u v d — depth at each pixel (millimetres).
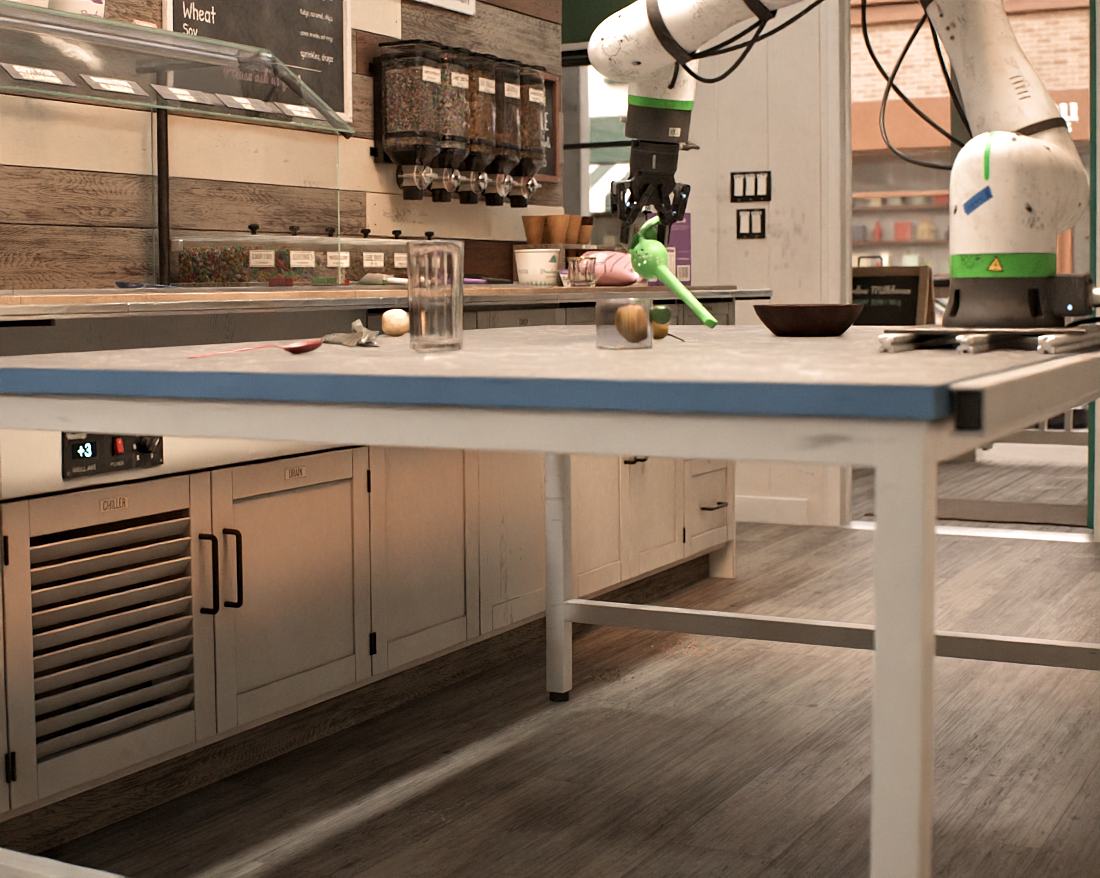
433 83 4421
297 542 3183
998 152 2122
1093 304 2126
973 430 1447
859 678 3841
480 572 3791
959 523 6262
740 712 3556
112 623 2739
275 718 3159
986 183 2130
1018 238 2120
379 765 3199
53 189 3422
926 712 1445
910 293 8171
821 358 1919
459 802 2960
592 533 4308
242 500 3033
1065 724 3397
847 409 1441
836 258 6203
